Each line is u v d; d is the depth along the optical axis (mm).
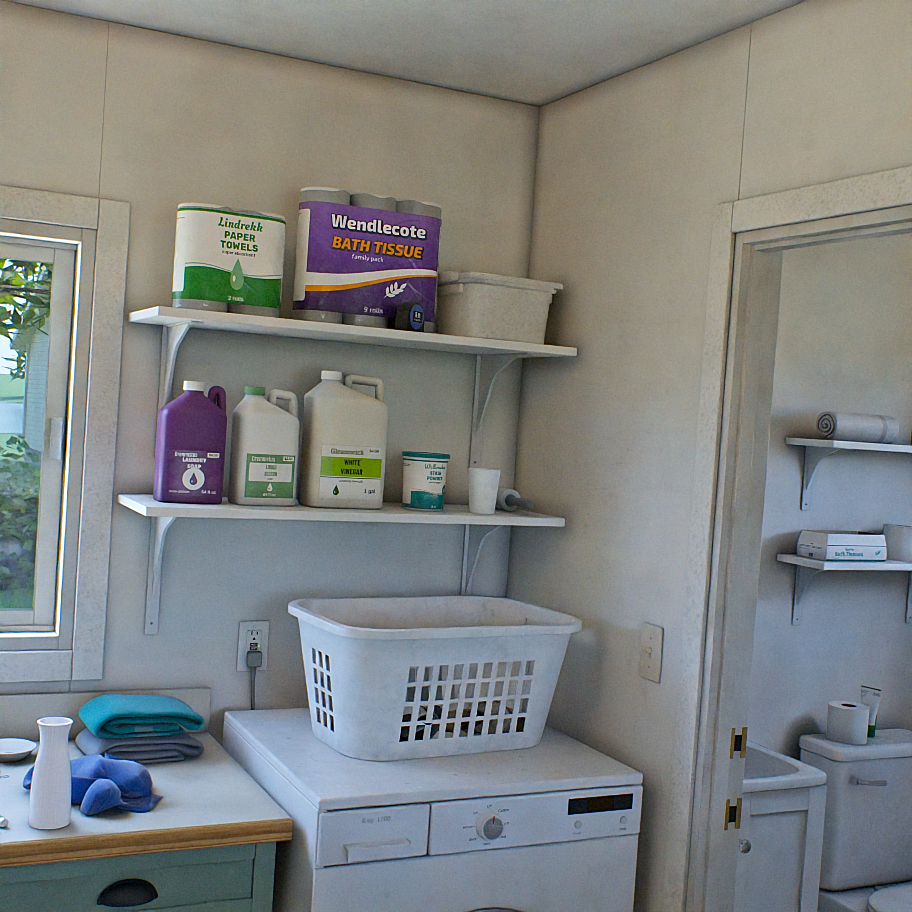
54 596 2669
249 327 2541
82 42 2565
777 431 3433
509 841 2311
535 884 2346
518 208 3037
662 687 2471
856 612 3601
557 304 2920
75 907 2093
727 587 2333
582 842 2388
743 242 2309
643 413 2577
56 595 2665
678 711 2400
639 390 2594
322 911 2157
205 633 2752
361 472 2649
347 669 2371
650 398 2557
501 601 2845
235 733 2620
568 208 2895
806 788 2987
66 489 2609
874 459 3598
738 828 2385
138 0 2437
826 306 3485
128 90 2612
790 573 3483
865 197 2014
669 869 2401
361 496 2652
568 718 2787
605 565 2680
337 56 2731
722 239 2347
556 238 2939
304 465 2652
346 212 2647
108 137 2599
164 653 2714
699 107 2452
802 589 3476
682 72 2510
